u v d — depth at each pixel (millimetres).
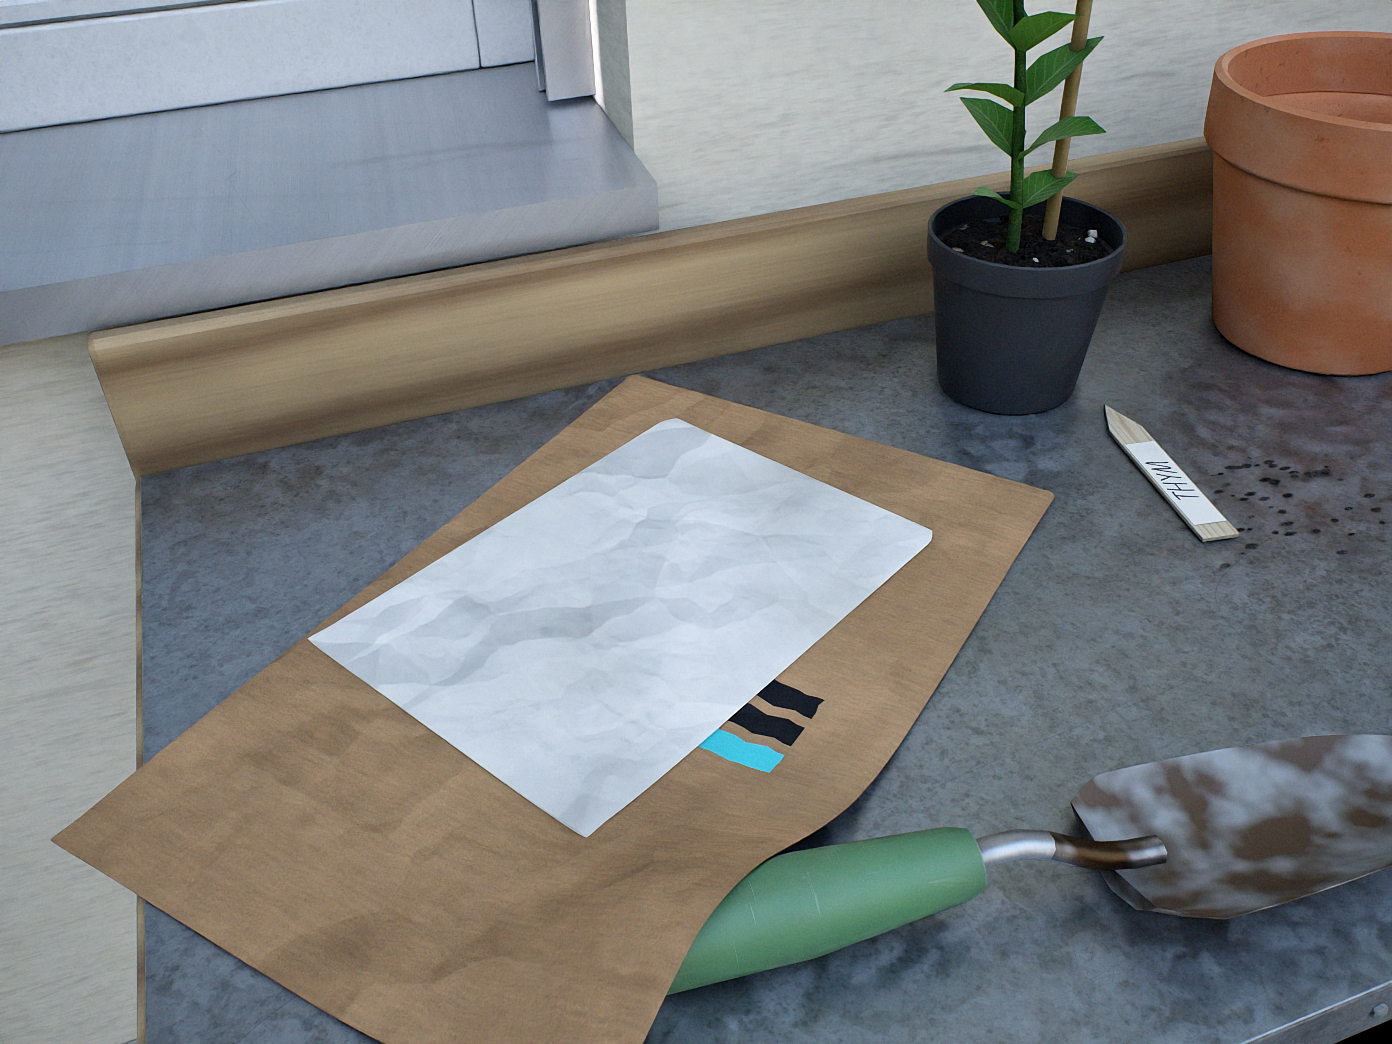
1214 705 476
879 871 377
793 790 439
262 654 517
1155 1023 370
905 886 376
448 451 639
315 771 461
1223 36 789
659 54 667
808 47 694
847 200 702
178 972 395
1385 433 626
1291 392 661
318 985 388
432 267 645
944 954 392
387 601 538
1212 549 554
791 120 716
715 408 663
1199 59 793
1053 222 634
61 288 585
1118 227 626
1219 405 653
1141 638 508
